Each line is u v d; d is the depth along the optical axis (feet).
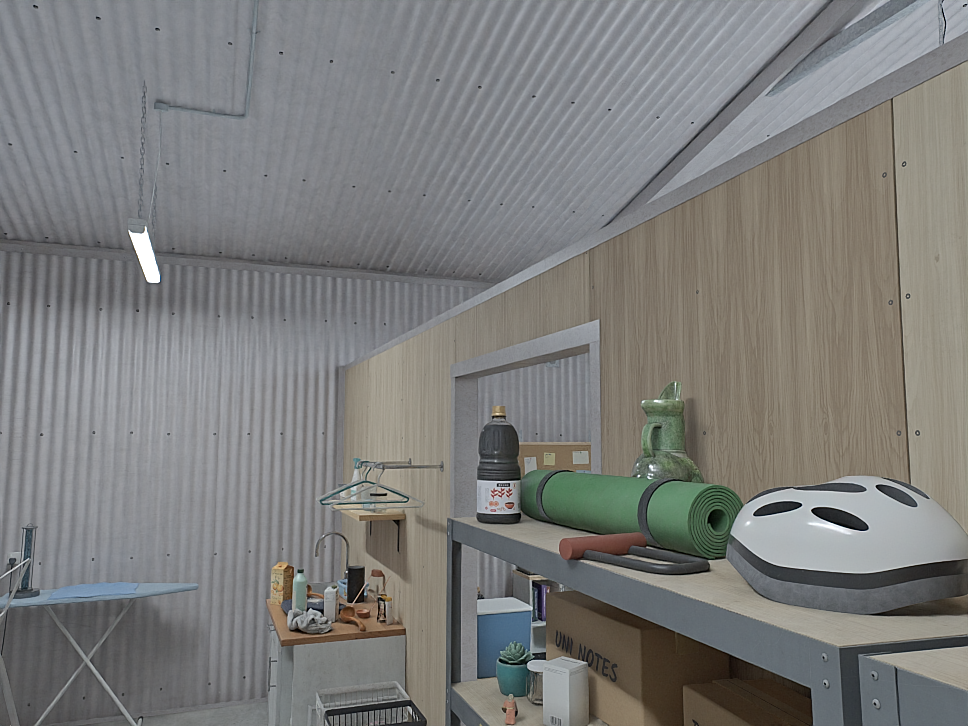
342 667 12.050
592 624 4.953
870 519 2.653
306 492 18.518
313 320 18.915
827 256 4.215
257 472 18.127
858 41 11.440
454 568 5.651
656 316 5.786
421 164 15.064
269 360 18.483
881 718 2.038
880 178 3.909
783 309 4.516
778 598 2.763
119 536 17.069
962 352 3.458
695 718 4.084
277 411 18.453
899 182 3.803
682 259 5.495
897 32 12.527
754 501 3.041
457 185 15.891
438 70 12.467
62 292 17.075
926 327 3.630
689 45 12.357
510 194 16.364
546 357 7.948
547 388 20.983
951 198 3.539
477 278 20.316
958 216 3.503
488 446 5.286
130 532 17.135
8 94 12.340
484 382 20.304
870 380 3.916
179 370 17.774
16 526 16.428
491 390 20.372
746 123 13.895
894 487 2.730
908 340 3.717
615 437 6.300
